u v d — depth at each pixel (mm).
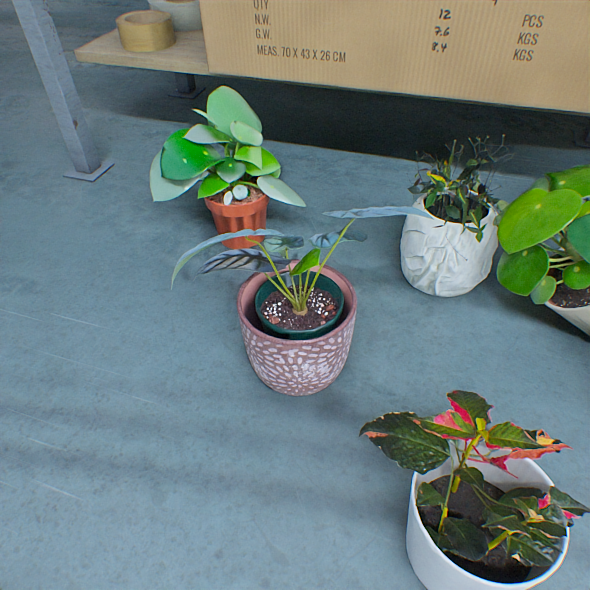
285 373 574
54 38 892
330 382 619
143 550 505
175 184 749
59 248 879
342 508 531
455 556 442
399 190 989
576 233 566
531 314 732
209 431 603
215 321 738
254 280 617
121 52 974
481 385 642
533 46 683
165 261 844
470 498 477
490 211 702
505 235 604
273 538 510
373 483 550
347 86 809
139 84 1442
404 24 719
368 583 478
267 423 609
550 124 1185
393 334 710
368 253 846
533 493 417
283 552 500
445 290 748
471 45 708
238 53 833
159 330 728
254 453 580
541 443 439
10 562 500
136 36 953
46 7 862
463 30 699
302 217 929
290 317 592
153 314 752
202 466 570
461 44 712
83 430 609
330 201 966
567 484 544
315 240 559
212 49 844
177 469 568
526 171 1029
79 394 648
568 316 629
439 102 1294
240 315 564
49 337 723
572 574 479
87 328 735
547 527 337
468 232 681
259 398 636
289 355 546
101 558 501
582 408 613
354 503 535
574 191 557
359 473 559
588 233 559
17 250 878
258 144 753
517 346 688
